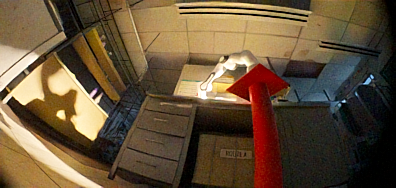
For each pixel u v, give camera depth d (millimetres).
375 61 1485
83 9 2911
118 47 3578
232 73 2447
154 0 2467
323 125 756
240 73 2420
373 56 1448
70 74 1558
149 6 2596
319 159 565
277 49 2528
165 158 886
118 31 2995
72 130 1550
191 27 2744
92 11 2944
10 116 560
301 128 807
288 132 816
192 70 2643
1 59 687
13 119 558
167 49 3261
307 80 2824
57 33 1323
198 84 1610
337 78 2450
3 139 202
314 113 870
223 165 807
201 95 1561
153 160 814
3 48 698
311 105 911
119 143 4725
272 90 864
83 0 2740
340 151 530
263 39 2488
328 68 2385
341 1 1378
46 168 268
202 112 1320
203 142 976
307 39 2168
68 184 258
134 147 900
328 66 2356
